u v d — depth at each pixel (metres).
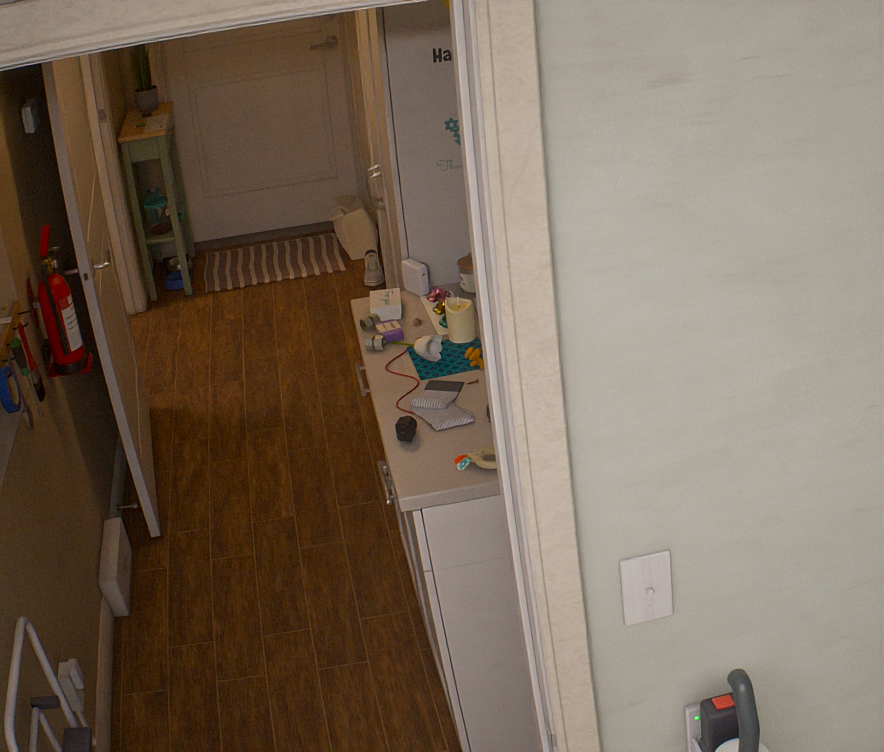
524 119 1.316
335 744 2.830
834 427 1.628
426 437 2.571
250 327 5.113
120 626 3.205
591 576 1.579
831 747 1.877
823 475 1.651
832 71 1.441
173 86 5.699
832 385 1.602
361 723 2.912
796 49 1.415
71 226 3.211
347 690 3.031
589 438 1.502
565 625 1.578
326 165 6.133
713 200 1.446
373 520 3.794
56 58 1.159
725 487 1.601
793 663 1.769
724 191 1.447
